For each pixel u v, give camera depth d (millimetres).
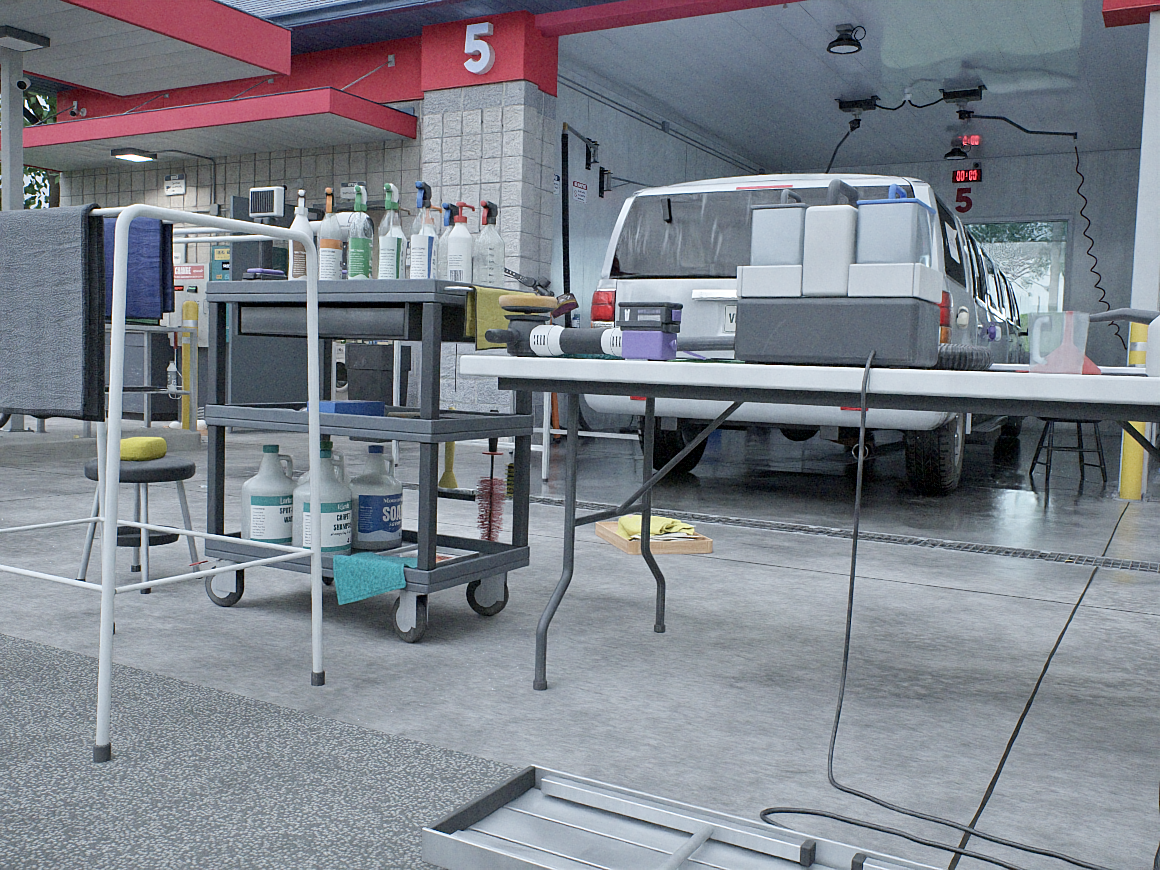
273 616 2947
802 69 10219
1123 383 1711
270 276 2990
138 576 3404
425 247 2643
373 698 2274
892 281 1915
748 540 4497
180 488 3354
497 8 8346
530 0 8135
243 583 3023
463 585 3424
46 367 2007
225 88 10302
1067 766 2007
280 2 9734
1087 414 1801
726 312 5796
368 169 9493
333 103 8301
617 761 1960
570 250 10742
